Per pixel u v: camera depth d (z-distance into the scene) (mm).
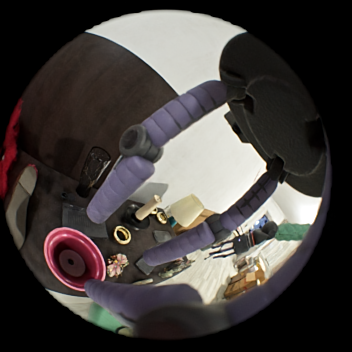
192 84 361
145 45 172
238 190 1671
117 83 254
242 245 255
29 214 96
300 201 976
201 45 196
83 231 233
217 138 643
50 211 185
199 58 260
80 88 197
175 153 600
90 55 113
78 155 357
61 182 289
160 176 674
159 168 628
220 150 735
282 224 192
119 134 392
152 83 302
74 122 268
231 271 1745
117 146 421
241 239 273
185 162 677
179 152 606
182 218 640
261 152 51
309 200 592
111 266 217
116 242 314
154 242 466
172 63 267
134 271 270
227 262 2048
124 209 496
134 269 277
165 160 606
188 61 269
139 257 340
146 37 137
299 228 112
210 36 136
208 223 54
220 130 606
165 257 52
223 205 1825
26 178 93
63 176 313
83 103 243
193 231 52
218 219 54
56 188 254
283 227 175
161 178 689
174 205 704
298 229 114
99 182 490
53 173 269
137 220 448
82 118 278
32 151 190
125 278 222
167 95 357
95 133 342
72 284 58
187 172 749
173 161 634
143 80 282
